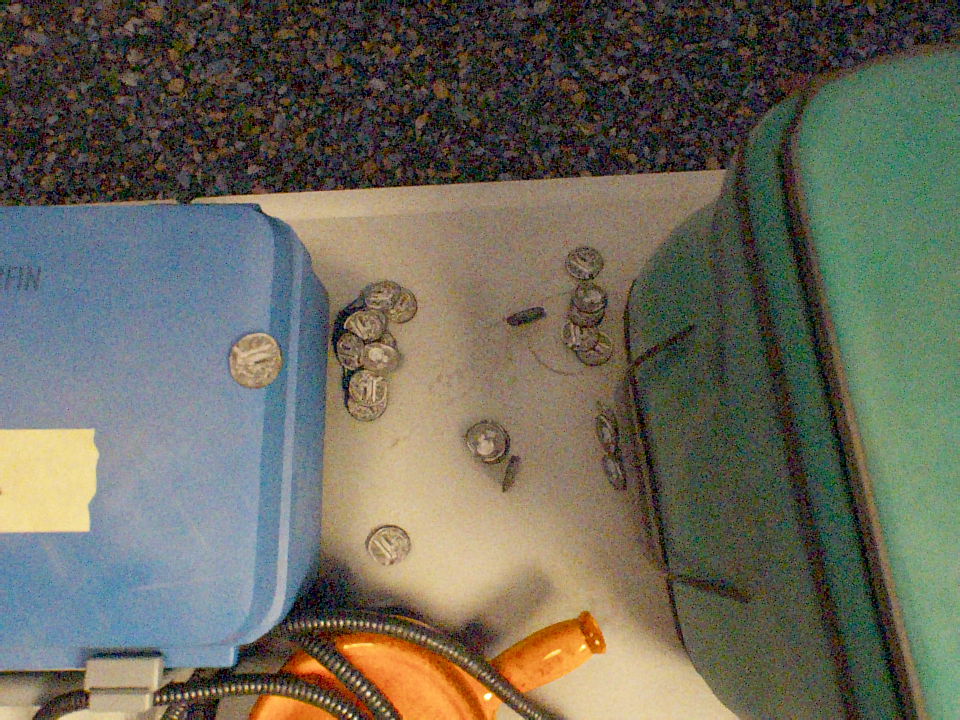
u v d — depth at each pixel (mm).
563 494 401
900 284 201
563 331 420
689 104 1298
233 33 1323
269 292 297
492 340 422
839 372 195
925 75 214
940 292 199
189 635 265
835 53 1313
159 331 290
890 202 205
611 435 386
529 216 440
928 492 186
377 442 407
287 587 297
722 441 270
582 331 418
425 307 426
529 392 415
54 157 1256
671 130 1281
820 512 205
